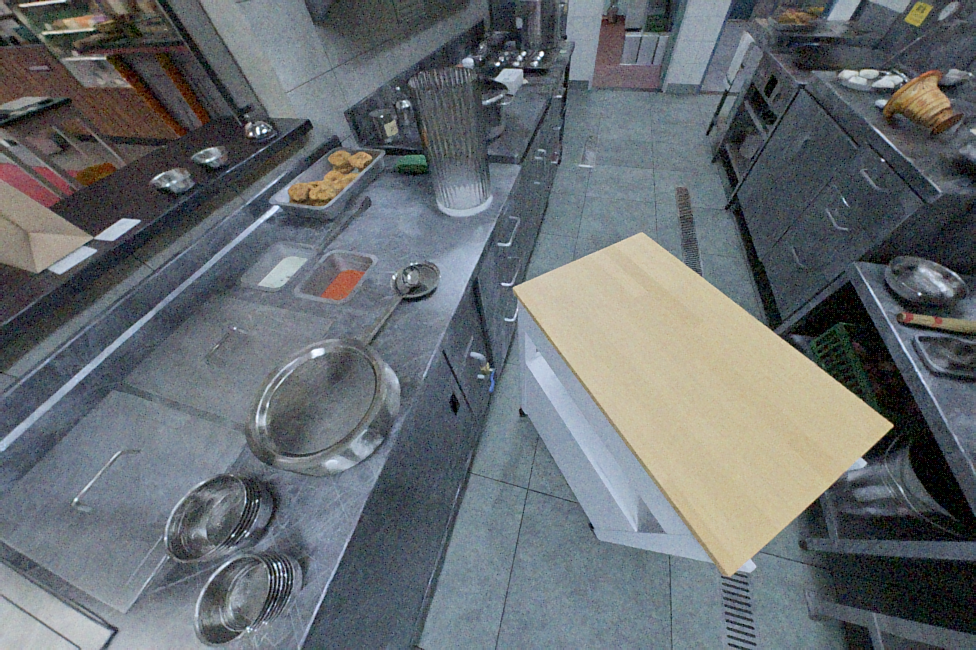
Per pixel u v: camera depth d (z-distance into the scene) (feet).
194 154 2.742
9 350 1.660
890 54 5.837
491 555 3.532
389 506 1.826
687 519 1.336
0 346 1.560
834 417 1.565
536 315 2.068
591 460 2.419
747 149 7.488
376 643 1.982
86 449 1.592
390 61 4.294
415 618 2.731
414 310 2.120
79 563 1.285
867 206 3.547
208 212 2.519
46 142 11.476
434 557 2.989
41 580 1.264
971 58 4.431
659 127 10.251
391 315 2.103
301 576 1.228
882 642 2.446
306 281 2.346
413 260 2.437
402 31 4.412
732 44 16.199
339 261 2.598
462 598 3.308
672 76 11.729
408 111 4.173
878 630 2.493
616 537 2.674
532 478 4.010
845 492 3.233
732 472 1.438
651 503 1.669
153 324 2.154
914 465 3.139
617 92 12.429
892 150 3.343
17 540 1.342
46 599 1.209
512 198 3.134
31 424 1.717
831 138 4.295
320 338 1.987
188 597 1.223
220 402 1.739
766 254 5.373
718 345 1.861
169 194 2.259
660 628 3.086
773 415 1.589
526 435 4.351
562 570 3.418
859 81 4.394
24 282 1.759
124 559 1.287
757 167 6.163
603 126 10.487
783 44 14.993
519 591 3.324
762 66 6.675
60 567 1.277
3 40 9.739
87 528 1.363
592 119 10.887
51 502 1.435
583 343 1.917
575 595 3.281
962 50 4.570
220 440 1.604
